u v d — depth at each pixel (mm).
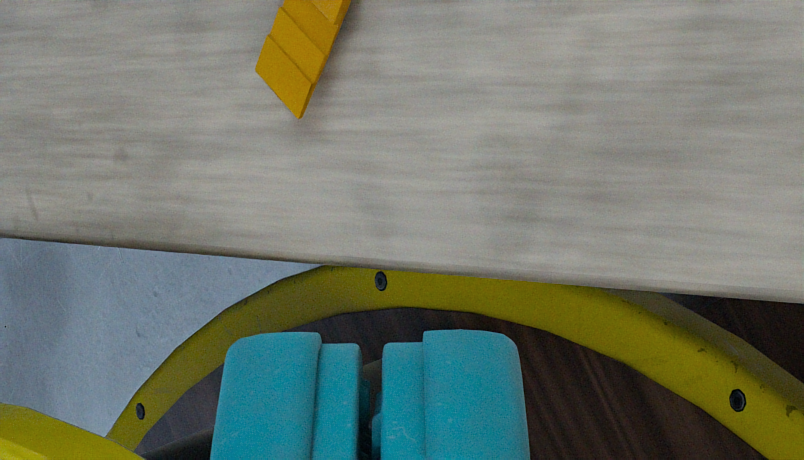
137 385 1625
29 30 371
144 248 354
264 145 327
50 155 370
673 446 481
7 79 378
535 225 287
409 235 305
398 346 118
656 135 269
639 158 272
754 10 255
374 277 550
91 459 330
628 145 273
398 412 110
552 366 506
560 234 283
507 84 287
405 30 300
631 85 271
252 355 115
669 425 481
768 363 477
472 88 292
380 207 309
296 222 323
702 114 263
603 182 277
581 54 277
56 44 365
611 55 273
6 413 353
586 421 500
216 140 335
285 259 327
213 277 1538
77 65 361
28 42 371
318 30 310
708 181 264
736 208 261
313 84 311
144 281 1601
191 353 612
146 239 352
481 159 293
